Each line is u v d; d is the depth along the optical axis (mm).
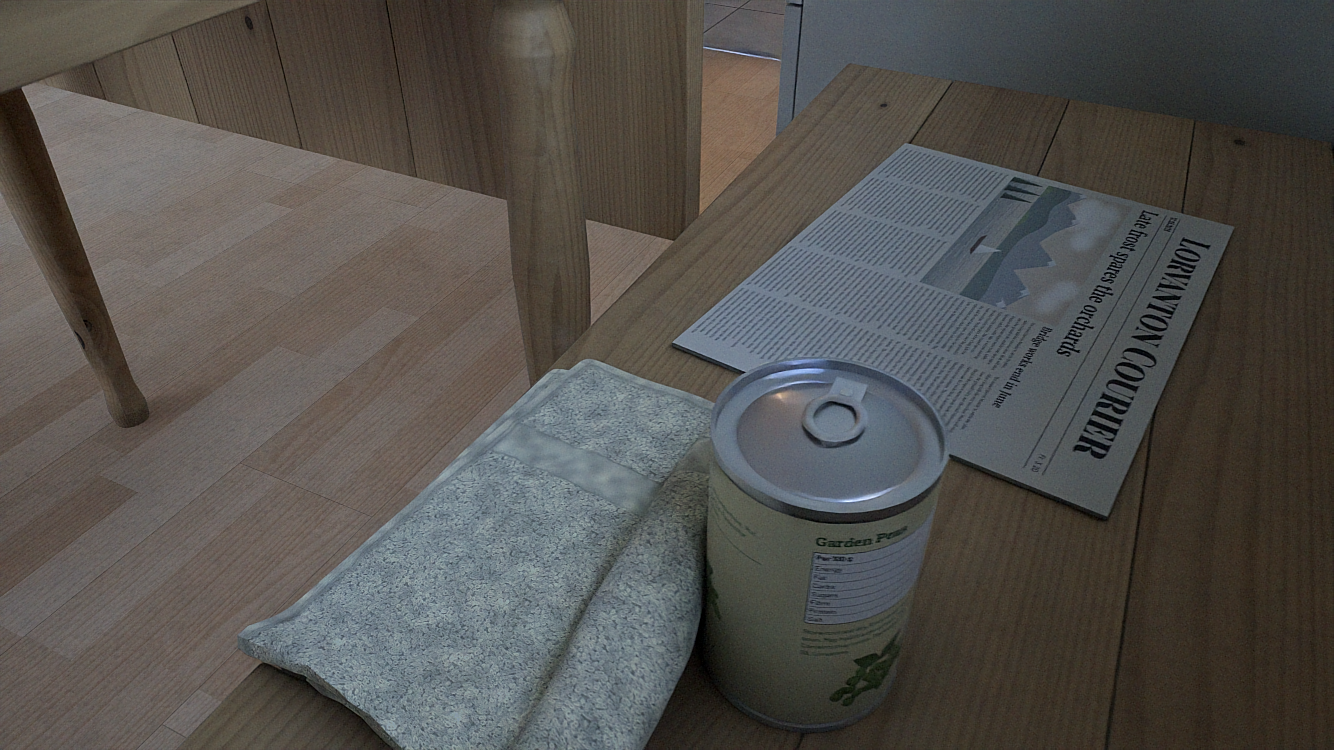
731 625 322
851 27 956
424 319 1335
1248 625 374
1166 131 750
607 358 511
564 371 493
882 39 949
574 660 304
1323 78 803
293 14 791
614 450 432
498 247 1493
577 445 438
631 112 699
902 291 556
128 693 861
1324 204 654
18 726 835
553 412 459
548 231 665
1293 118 829
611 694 302
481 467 428
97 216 1567
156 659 890
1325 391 491
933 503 291
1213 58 831
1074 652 364
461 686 335
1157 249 597
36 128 944
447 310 1353
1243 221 634
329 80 815
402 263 1454
